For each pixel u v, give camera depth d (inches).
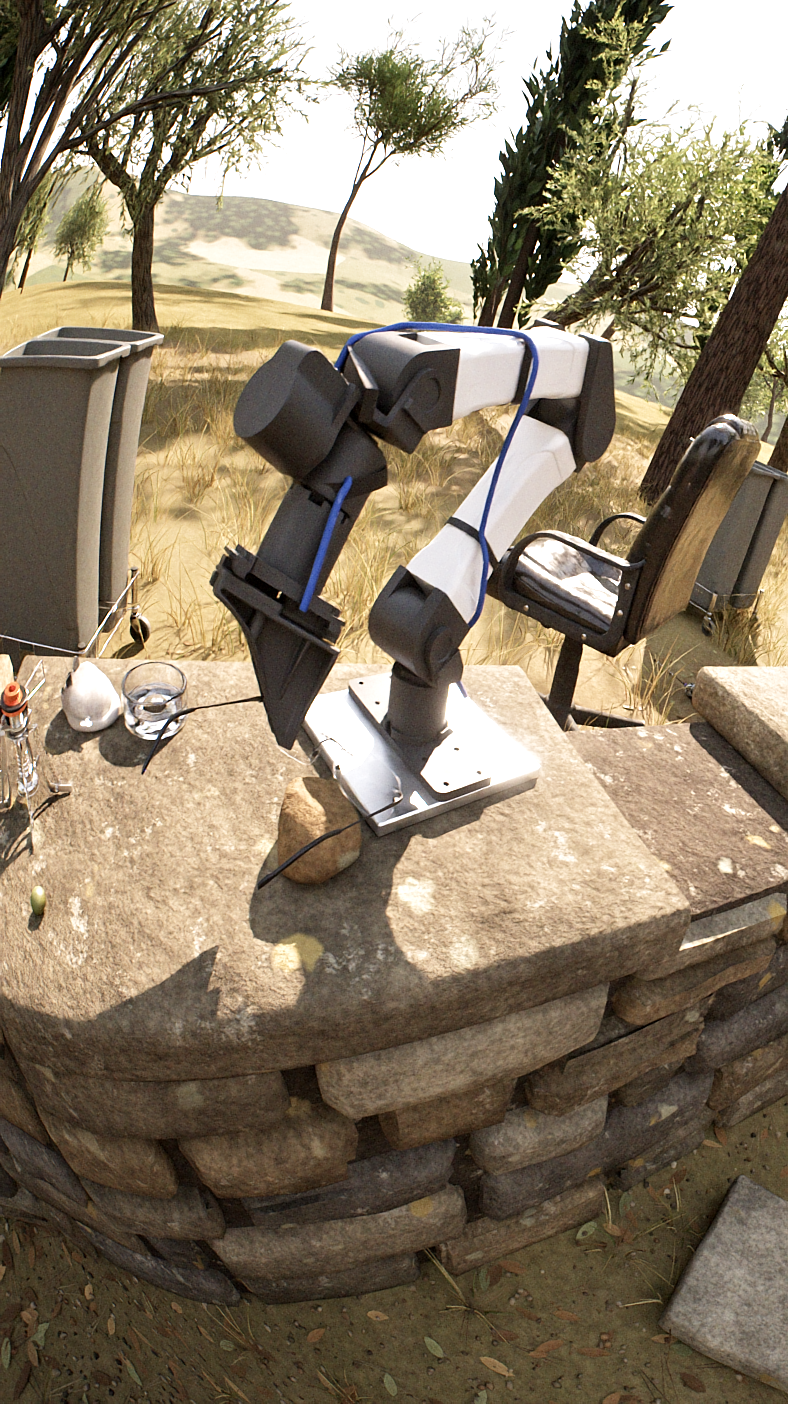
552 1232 29.10
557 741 28.18
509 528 23.09
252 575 13.47
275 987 11.94
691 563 76.25
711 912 27.26
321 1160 14.18
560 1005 20.36
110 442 37.76
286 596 13.75
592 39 370.24
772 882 30.51
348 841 15.93
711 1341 24.99
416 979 14.72
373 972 14.13
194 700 18.17
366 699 22.65
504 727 27.25
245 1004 10.97
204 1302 9.62
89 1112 6.17
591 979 19.91
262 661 13.46
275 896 14.18
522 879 20.00
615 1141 28.79
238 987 11.19
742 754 40.56
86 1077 6.59
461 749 22.98
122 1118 7.55
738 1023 33.67
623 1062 25.83
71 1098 5.51
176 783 14.78
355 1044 13.51
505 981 16.73
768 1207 34.56
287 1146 13.32
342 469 14.32
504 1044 18.55
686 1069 32.47
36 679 12.33
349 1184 16.65
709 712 42.42
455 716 25.29
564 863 21.62
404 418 15.09
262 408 11.52
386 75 658.01
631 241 302.80
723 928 27.38
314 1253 15.65
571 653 76.03
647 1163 35.95
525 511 23.69
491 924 17.71
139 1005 8.53
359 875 16.62
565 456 24.25
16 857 7.26
